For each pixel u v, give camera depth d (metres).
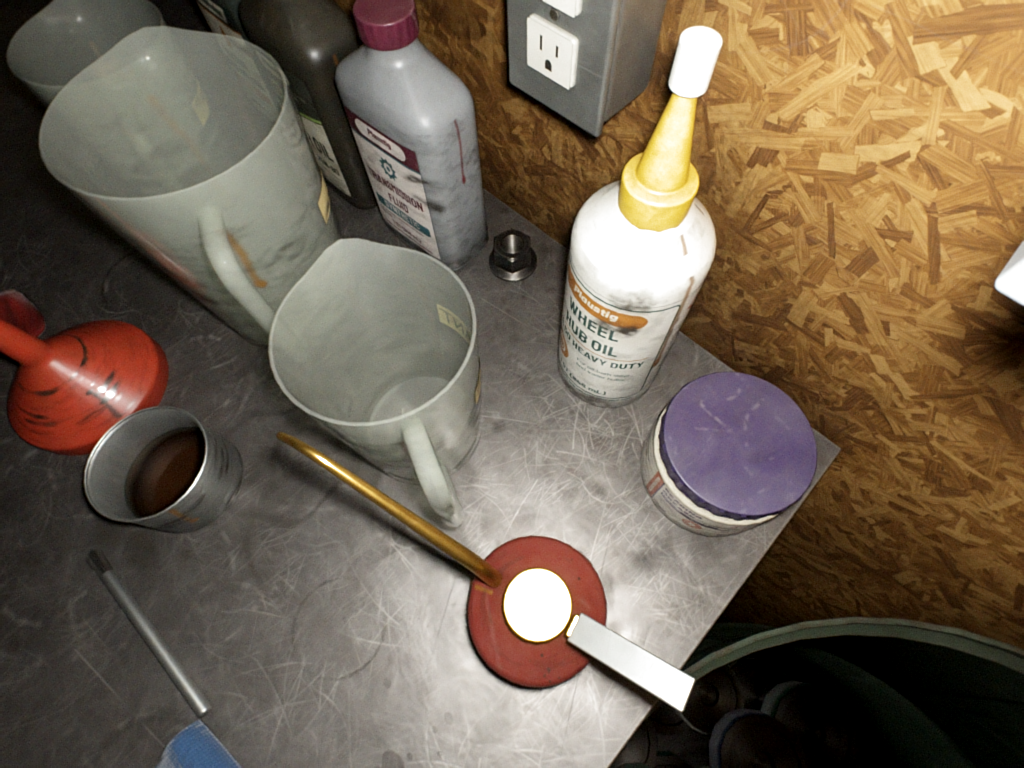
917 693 0.583
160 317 0.500
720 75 0.301
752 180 0.333
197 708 0.359
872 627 0.410
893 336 0.337
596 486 0.427
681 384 0.464
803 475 0.352
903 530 0.463
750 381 0.381
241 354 0.483
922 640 0.409
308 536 0.414
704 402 0.374
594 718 0.361
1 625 0.390
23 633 0.388
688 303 0.327
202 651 0.381
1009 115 0.224
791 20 0.257
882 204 0.286
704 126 0.331
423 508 0.422
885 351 0.349
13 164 0.587
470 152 0.416
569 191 0.470
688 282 0.301
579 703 0.364
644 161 0.265
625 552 0.406
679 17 0.295
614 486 0.427
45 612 0.394
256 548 0.411
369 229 0.541
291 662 0.377
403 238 0.521
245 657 0.379
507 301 0.502
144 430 0.412
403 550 0.409
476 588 0.332
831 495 0.504
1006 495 0.359
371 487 0.265
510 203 0.557
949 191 0.259
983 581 0.434
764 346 0.429
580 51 0.288
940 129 0.244
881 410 0.387
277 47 0.414
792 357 0.415
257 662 0.378
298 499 0.426
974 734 0.553
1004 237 0.256
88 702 0.369
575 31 0.282
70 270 0.525
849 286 0.335
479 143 0.522
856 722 0.783
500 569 0.331
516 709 0.363
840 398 0.408
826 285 0.347
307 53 0.404
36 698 0.370
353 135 0.473
